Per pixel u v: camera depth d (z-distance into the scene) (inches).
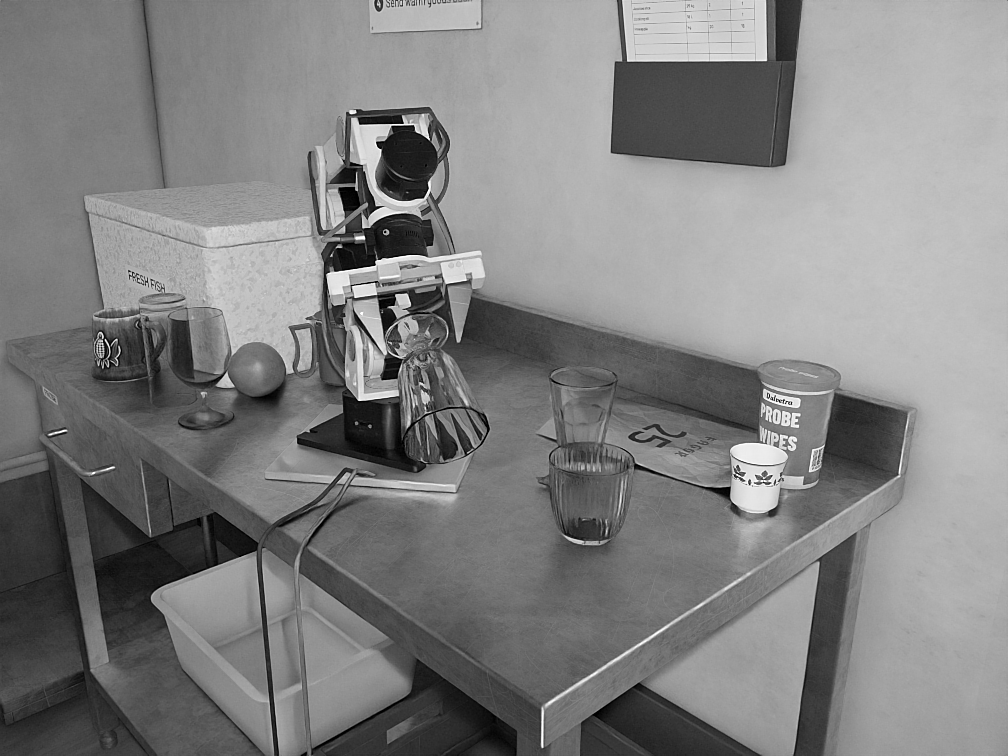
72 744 72.63
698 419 48.21
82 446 56.98
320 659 70.31
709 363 48.21
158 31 88.76
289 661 70.05
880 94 39.68
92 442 55.30
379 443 42.49
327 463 41.66
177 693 66.61
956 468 40.83
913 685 44.73
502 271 60.02
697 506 38.72
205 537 91.45
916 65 38.34
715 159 44.79
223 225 49.72
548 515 37.84
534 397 51.51
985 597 41.15
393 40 63.01
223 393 51.77
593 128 51.78
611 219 52.28
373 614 32.54
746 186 45.46
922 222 39.57
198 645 61.74
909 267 40.40
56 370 55.49
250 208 55.81
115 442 52.14
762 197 44.94
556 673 27.92
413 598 31.83
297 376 54.73
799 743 46.89
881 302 41.69
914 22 38.02
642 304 51.97
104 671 68.98
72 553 65.97
